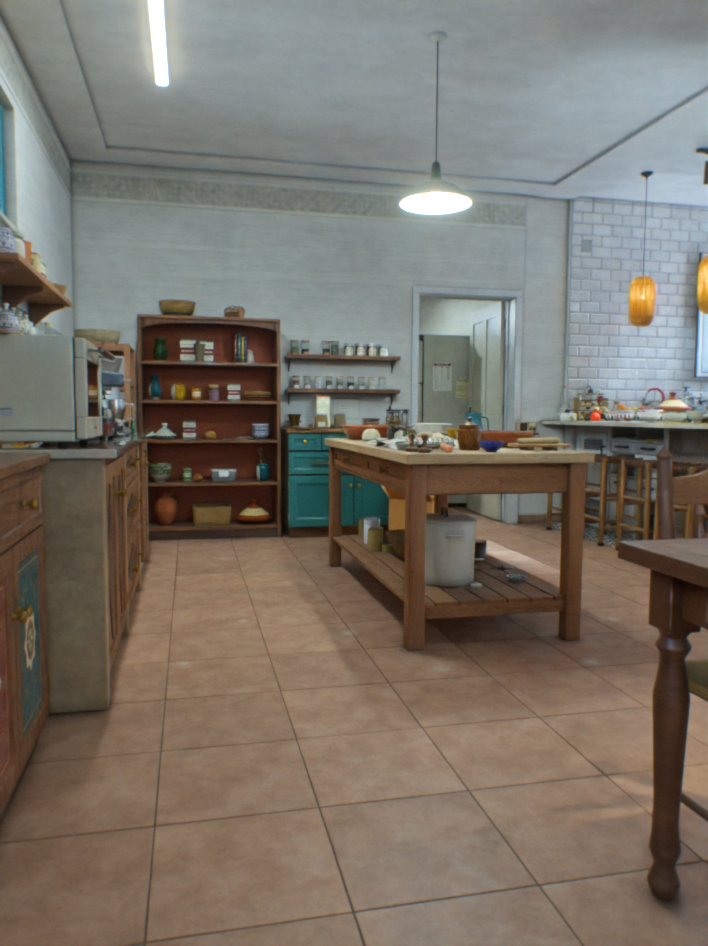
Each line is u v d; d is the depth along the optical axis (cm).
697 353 696.2
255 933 141.9
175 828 177.7
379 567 385.5
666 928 144.1
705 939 141.1
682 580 145.0
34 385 238.5
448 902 151.3
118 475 304.1
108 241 581.5
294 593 410.8
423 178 610.5
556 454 315.2
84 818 181.7
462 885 156.8
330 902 151.1
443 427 470.7
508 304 673.0
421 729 234.4
